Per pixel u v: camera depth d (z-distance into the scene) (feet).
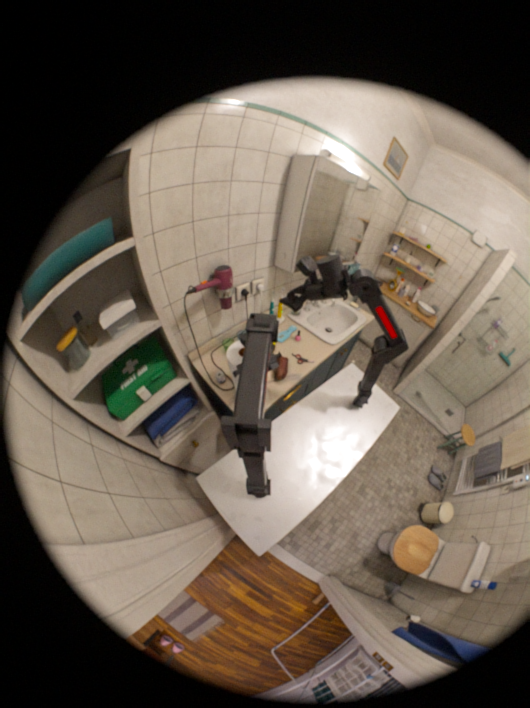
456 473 5.306
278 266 2.718
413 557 2.637
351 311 4.498
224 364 2.807
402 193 3.275
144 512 0.883
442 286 5.349
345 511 4.382
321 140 0.948
